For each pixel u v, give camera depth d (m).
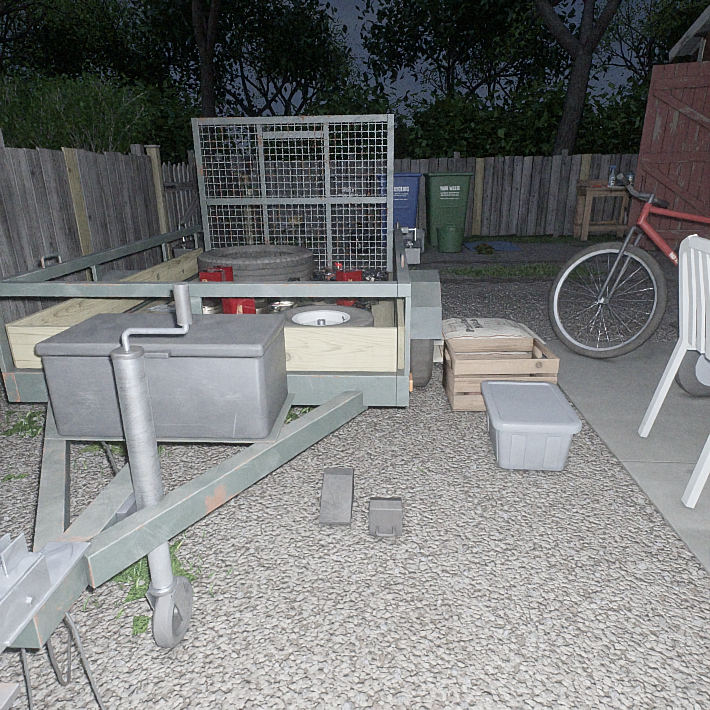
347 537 1.639
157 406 1.361
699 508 1.743
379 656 1.238
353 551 1.573
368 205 7.904
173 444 2.210
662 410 2.438
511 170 8.202
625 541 1.608
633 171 8.102
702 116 6.394
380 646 1.264
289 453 1.413
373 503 1.630
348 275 2.415
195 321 1.500
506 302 4.474
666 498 1.796
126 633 1.313
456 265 6.251
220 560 1.547
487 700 1.134
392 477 1.948
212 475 1.223
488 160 8.176
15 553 0.839
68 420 1.390
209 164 6.673
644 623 1.324
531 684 1.172
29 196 3.371
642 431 2.190
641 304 4.342
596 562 1.521
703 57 7.498
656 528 1.663
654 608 1.365
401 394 1.669
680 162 6.613
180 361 1.317
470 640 1.276
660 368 2.941
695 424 2.304
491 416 1.961
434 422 2.369
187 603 1.276
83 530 1.044
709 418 2.356
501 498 1.823
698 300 1.860
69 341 1.336
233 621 1.342
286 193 8.526
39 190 3.466
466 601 1.391
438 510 1.758
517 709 1.116
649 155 6.666
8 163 3.194
